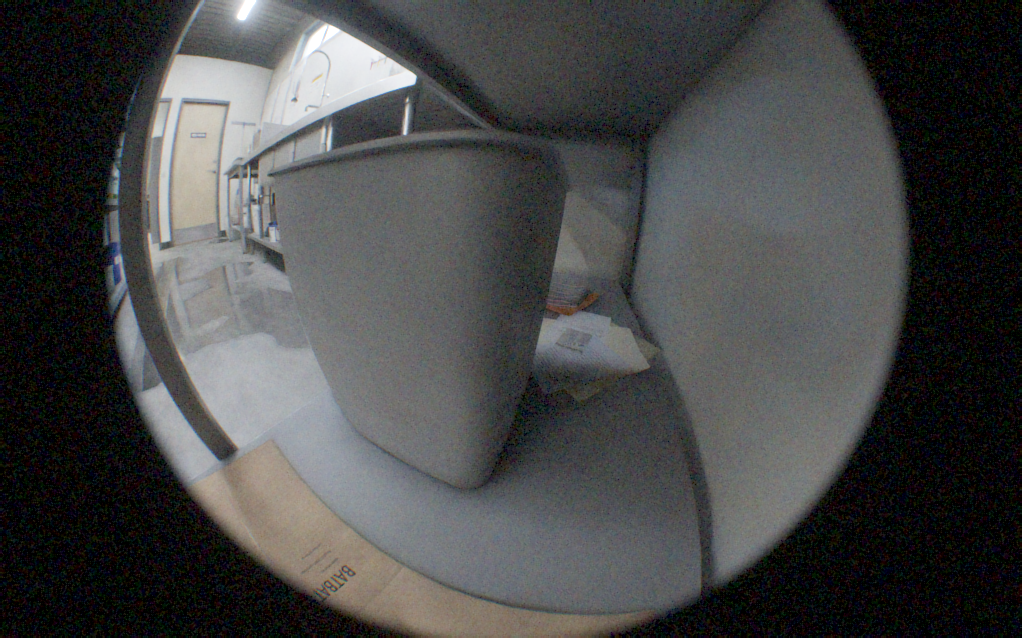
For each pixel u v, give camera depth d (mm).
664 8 190
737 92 227
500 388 133
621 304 749
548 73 502
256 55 1815
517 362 164
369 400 165
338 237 121
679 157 535
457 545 101
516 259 108
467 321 106
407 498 148
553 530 124
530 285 144
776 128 156
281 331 619
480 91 640
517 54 426
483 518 139
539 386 375
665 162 651
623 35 296
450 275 101
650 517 113
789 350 122
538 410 318
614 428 270
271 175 142
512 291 112
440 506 148
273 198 930
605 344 507
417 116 926
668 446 213
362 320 132
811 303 104
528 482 192
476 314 106
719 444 173
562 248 1105
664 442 223
